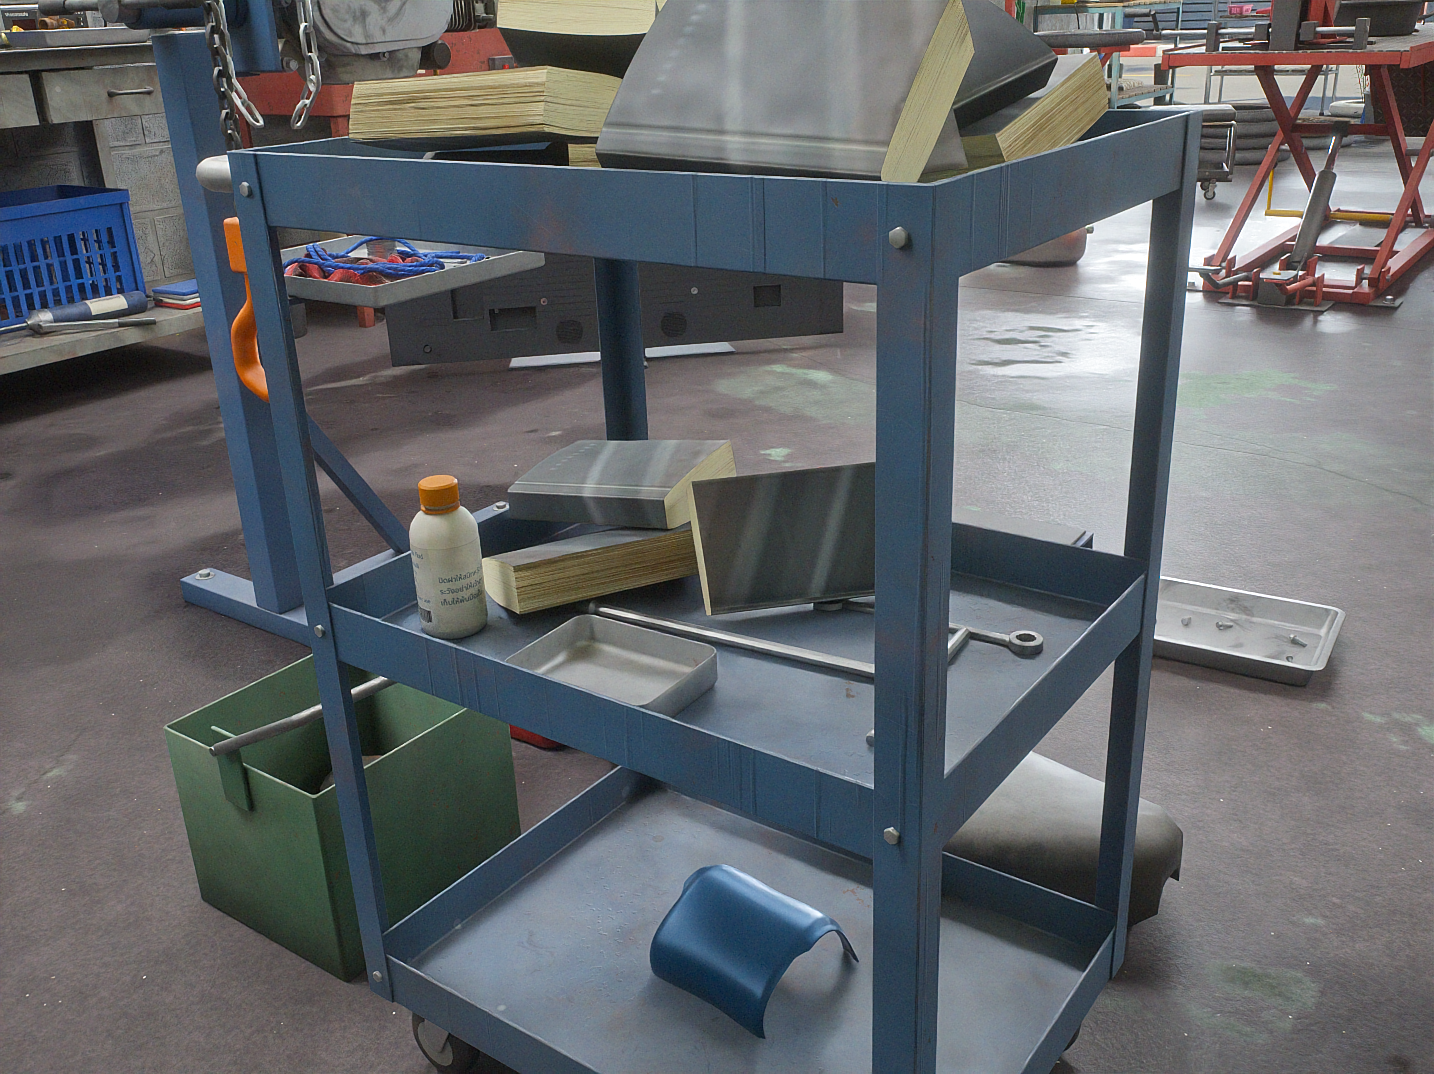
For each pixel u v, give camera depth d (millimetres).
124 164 3999
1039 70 829
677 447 1180
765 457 2803
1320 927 1351
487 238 793
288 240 4517
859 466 1085
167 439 3099
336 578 2191
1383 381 3140
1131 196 830
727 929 1143
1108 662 976
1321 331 3602
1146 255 4700
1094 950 1184
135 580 2320
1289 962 1305
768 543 1057
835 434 2931
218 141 1827
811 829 794
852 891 1277
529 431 3043
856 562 1065
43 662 2034
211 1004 1311
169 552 2436
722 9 719
